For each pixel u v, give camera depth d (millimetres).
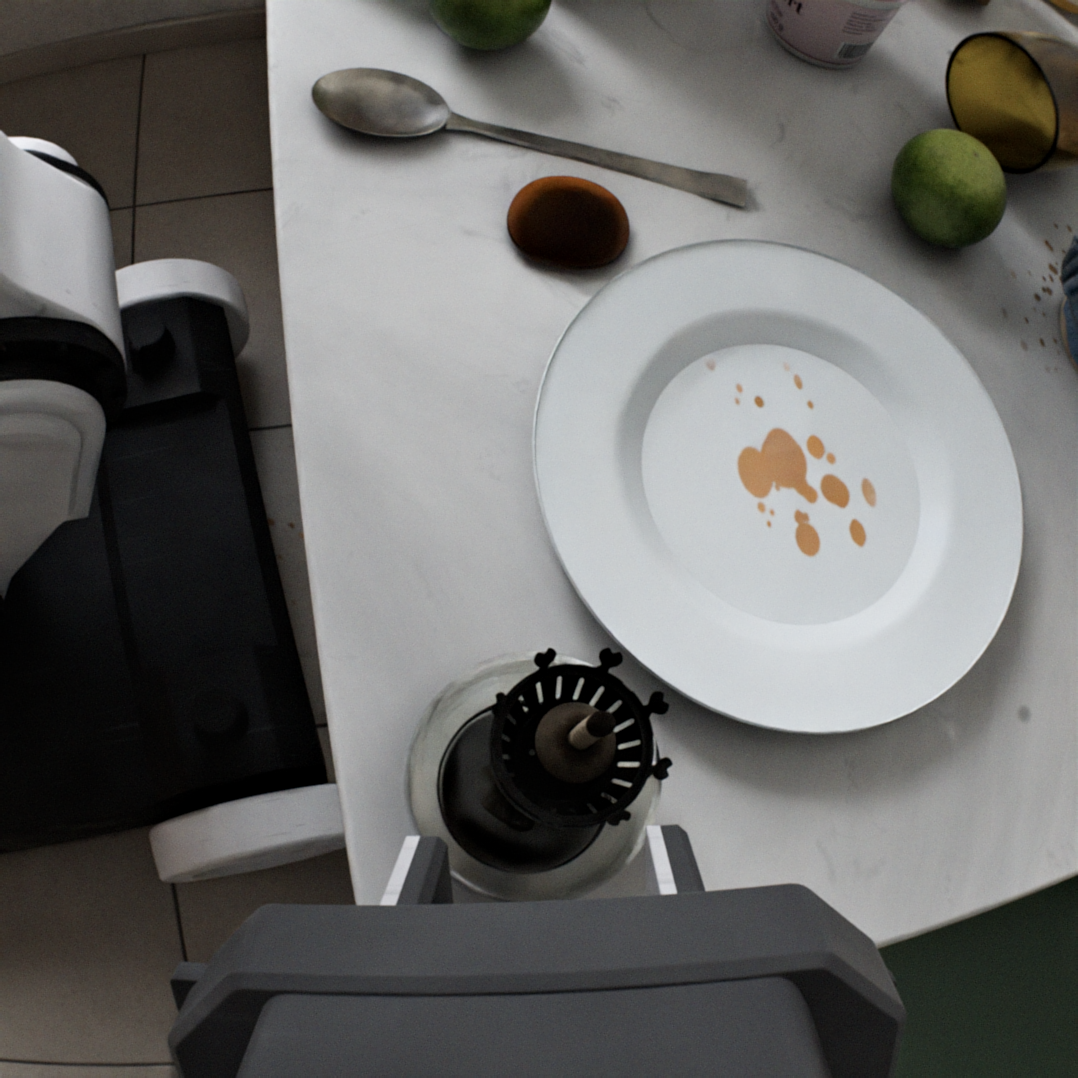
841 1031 152
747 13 513
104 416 557
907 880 371
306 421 398
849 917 364
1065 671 410
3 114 1300
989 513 409
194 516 951
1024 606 417
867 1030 152
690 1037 137
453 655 377
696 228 454
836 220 469
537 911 171
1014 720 399
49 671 905
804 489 411
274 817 868
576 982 151
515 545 393
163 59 1363
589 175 456
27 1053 921
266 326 1239
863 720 370
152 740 882
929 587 397
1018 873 378
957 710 397
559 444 390
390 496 393
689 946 157
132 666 905
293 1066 134
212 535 948
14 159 498
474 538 392
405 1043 140
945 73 526
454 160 449
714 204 461
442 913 171
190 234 1268
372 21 473
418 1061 136
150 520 944
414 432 403
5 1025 927
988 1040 631
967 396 426
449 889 234
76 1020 947
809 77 502
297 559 1151
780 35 501
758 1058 130
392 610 379
